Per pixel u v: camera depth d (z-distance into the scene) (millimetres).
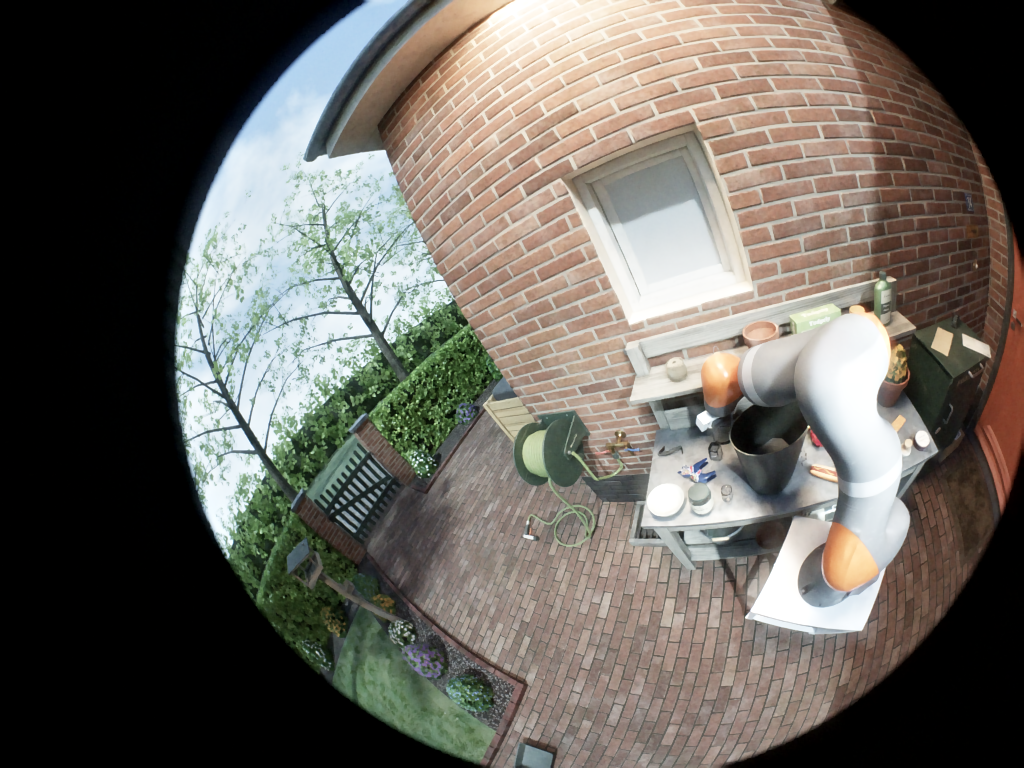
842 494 292
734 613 865
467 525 2204
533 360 1292
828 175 539
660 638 893
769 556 1066
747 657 575
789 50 279
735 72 434
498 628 1142
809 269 750
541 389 1387
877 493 222
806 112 432
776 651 522
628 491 1786
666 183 890
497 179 832
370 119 589
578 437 1392
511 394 2020
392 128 699
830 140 458
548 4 318
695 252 1019
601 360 1192
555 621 1161
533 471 1244
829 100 354
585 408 1387
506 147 753
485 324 1241
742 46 347
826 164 518
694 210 924
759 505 722
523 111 660
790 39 235
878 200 489
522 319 1169
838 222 614
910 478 479
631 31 406
